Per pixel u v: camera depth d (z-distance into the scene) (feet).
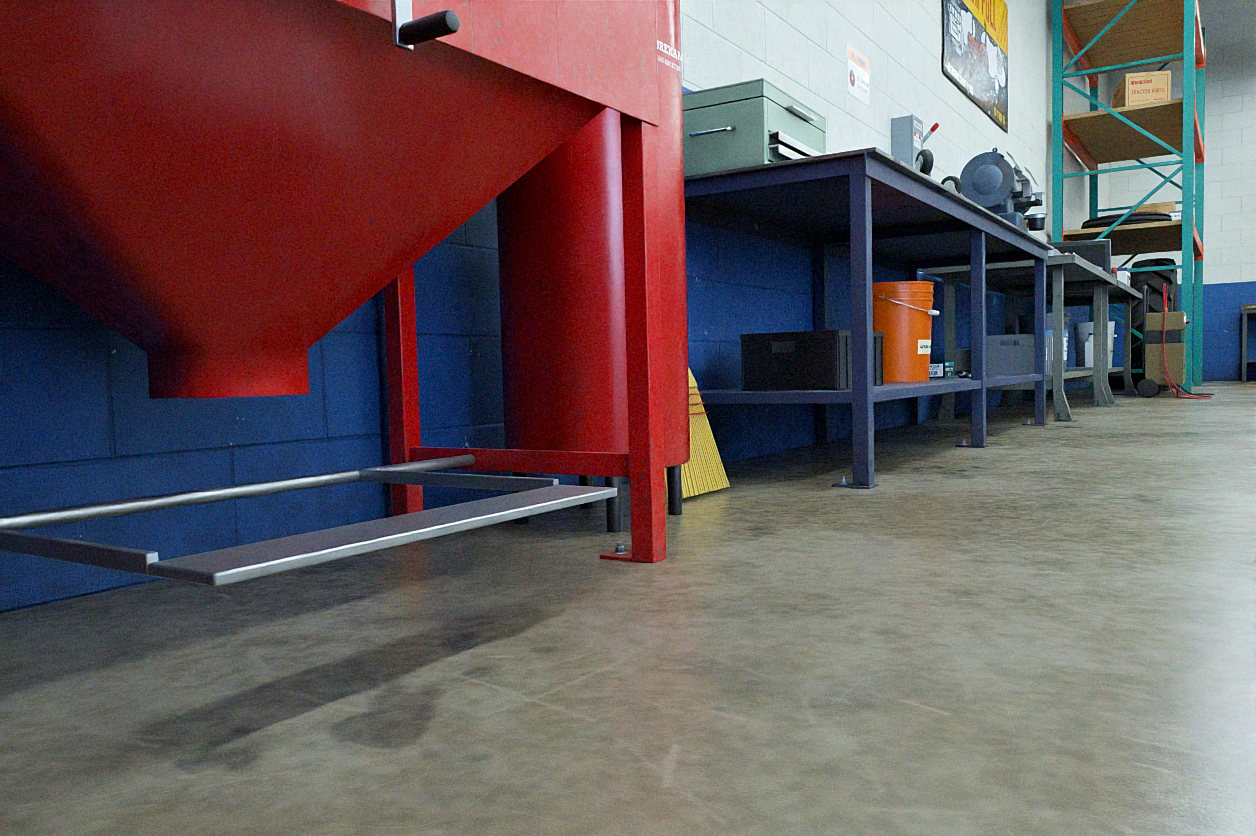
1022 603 4.072
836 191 9.414
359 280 4.166
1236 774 2.360
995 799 2.260
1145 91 26.688
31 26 2.722
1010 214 12.827
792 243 11.910
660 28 6.114
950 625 3.761
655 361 5.100
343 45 3.525
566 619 4.006
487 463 5.764
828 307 12.550
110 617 4.247
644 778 2.427
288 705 3.040
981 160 12.633
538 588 4.596
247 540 5.452
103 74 2.935
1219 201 37.906
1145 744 2.557
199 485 5.197
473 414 7.045
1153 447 10.899
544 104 4.506
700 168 8.706
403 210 4.159
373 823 2.221
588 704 2.977
